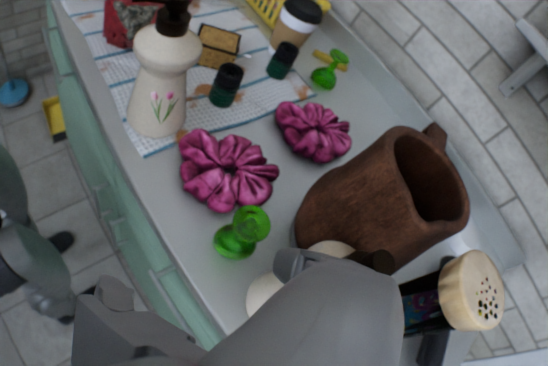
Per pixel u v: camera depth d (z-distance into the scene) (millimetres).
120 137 346
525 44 370
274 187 397
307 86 516
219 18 522
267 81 485
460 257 187
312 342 58
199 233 332
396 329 71
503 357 584
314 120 451
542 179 426
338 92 547
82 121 610
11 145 1042
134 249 683
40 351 781
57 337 830
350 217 264
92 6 424
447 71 493
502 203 501
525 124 421
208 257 323
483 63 437
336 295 74
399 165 317
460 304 167
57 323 852
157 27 249
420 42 507
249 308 294
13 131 1069
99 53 386
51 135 1130
